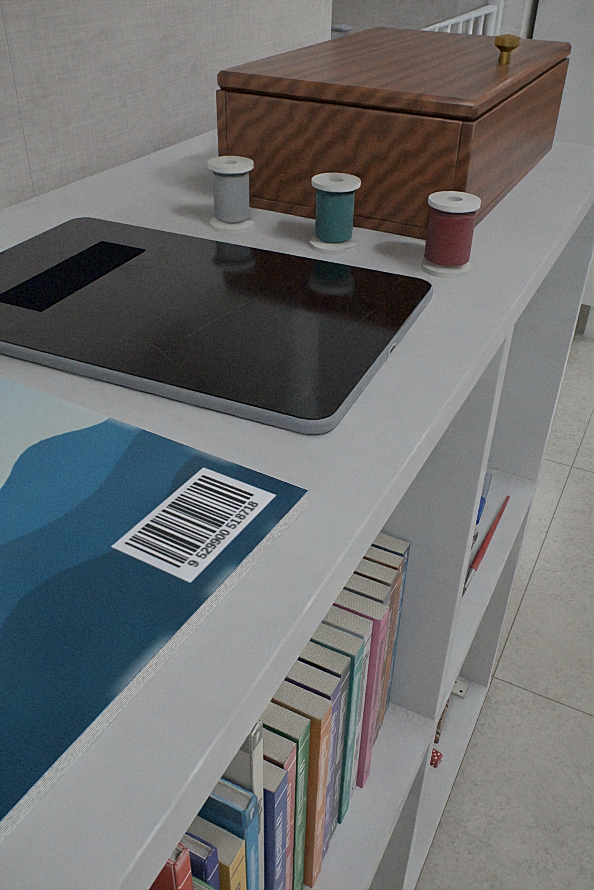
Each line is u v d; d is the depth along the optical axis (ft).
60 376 1.170
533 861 3.082
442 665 1.985
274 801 1.303
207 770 0.665
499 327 1.345
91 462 0.954
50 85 1.884
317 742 1.449
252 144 1.756
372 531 0.946
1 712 0.659
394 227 1.699
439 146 1.570
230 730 0.689
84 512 0.876
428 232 1.505
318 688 1.464
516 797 3.300
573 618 4.138
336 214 1.566
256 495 0.907
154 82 2.221
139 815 0.611
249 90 1.699
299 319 1.288
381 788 1.945
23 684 0.683
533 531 4.711
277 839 1.386
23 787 0.604
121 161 2.186
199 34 2.346
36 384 1.149
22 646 0.717
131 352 1.182
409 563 1.860
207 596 0.773
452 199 1.490
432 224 1.484
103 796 0.624
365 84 1.613
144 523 0.862
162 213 1.792
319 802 1.574
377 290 1.392
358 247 1.639
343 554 0.863
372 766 1.994
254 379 1.122
